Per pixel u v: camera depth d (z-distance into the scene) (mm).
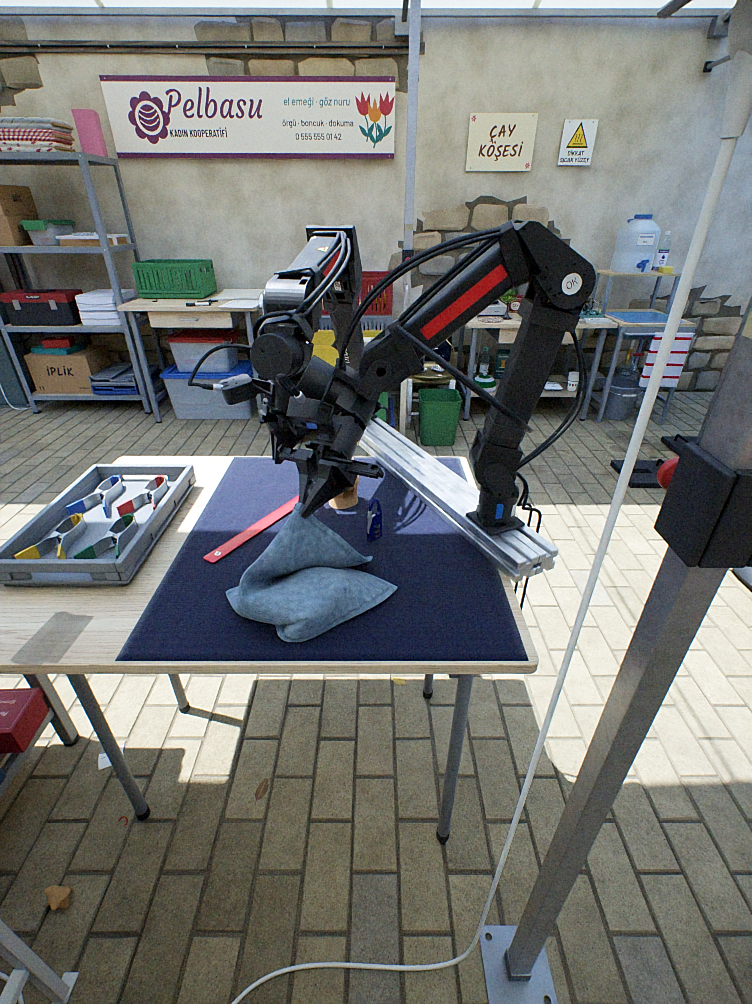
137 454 2740
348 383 661
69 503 870
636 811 1109
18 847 1045
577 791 572
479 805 1120
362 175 2982
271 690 1387
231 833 1068
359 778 1177
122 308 2744
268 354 657
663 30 2641
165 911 949
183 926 929
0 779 985
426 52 2681
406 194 2115
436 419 2738
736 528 336
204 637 633
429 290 581
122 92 2751
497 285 589
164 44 2652
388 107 2786
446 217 3090
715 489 324
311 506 653
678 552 364
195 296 2965
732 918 942
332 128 2836
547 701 1357
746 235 3155
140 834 1066
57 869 1010
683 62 2708
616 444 2868
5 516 2180
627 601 1707
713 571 370
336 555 691
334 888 982
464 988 856
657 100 2794
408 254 2232
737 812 1109
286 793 1141
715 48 2677
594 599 1718
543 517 2178
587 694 1377
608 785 528
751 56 223
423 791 1146
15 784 1159
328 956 892
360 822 1087
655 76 2740
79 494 899
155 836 1063
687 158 2934
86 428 3067
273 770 1193
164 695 1373
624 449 2808
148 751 1230
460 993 852
